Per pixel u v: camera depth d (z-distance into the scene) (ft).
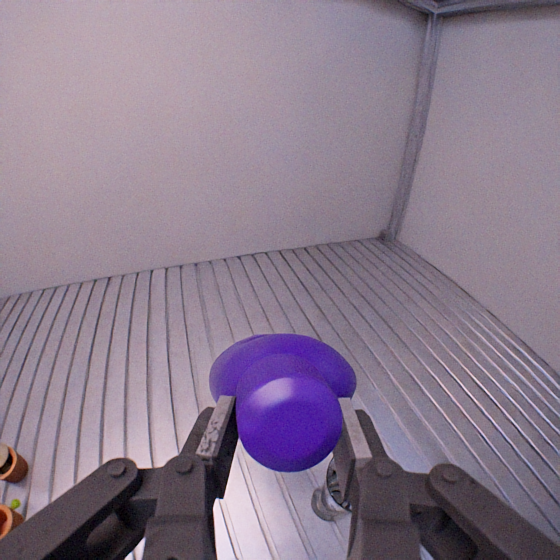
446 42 1.951
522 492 0.922
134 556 0.730
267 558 0.803
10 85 1.159
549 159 1.463
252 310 2.180
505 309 2.114
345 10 1.734
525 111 1.523
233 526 0.915
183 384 1.553
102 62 1.398
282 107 2.142
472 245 2.400
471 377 1.672
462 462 1.146
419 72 2.301
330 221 3.067
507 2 1.176
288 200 2.718
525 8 1.138
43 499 0.799
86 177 1.838
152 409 1.378
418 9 1.825
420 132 2.652
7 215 1.651
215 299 2.263
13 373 1.346
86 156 1.747
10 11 0.876
